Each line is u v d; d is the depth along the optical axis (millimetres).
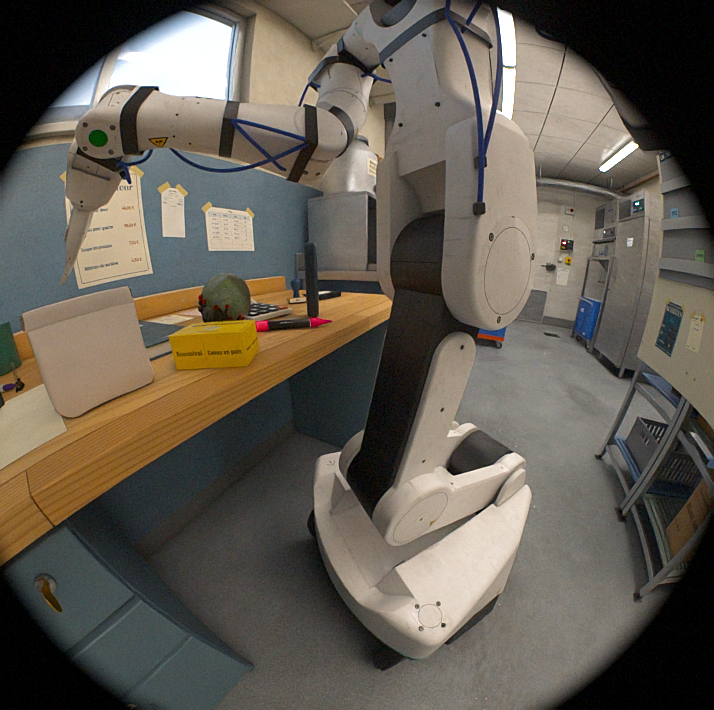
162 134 221
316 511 621
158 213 584
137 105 173
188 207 658
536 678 335
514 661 410
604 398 1674
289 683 423
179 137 233
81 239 296
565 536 748
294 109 270
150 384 255
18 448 133
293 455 1262
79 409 188
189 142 246
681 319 534
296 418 1396
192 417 223
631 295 1750
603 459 1080
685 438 472
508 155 209
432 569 428
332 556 511
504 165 212
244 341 286
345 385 1137
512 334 3401
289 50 703
